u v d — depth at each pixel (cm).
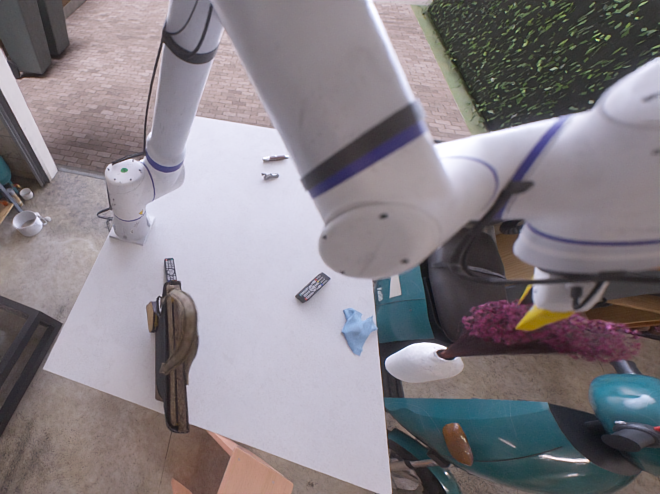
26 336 125.1
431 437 81.6
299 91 20.7
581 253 20.9
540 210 20.4
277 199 104.0
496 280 24.6
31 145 198.8
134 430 140.9
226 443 93.9
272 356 75.0
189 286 86.5
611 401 54.2
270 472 77.3
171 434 139.6
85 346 77.9
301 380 71.8
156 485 129.4
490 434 69.7
